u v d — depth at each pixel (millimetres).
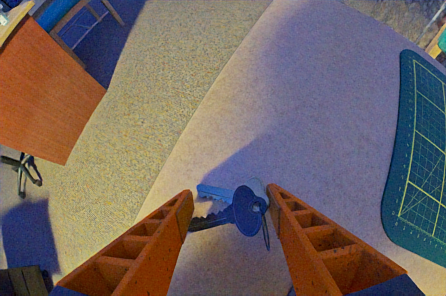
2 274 494
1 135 534
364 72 144
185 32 1154
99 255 53
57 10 762
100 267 50
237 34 1105
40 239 897
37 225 923
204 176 135
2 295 427
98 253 54
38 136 751
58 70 710
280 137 136
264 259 118
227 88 150
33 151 747
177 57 1098
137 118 1016
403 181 116
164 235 72
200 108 148
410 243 103
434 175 112
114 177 945
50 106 758
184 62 1081
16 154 1096
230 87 150
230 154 137
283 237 81
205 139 141
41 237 900
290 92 144
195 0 1255
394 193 115
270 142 136
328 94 142
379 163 124
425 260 99
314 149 132
